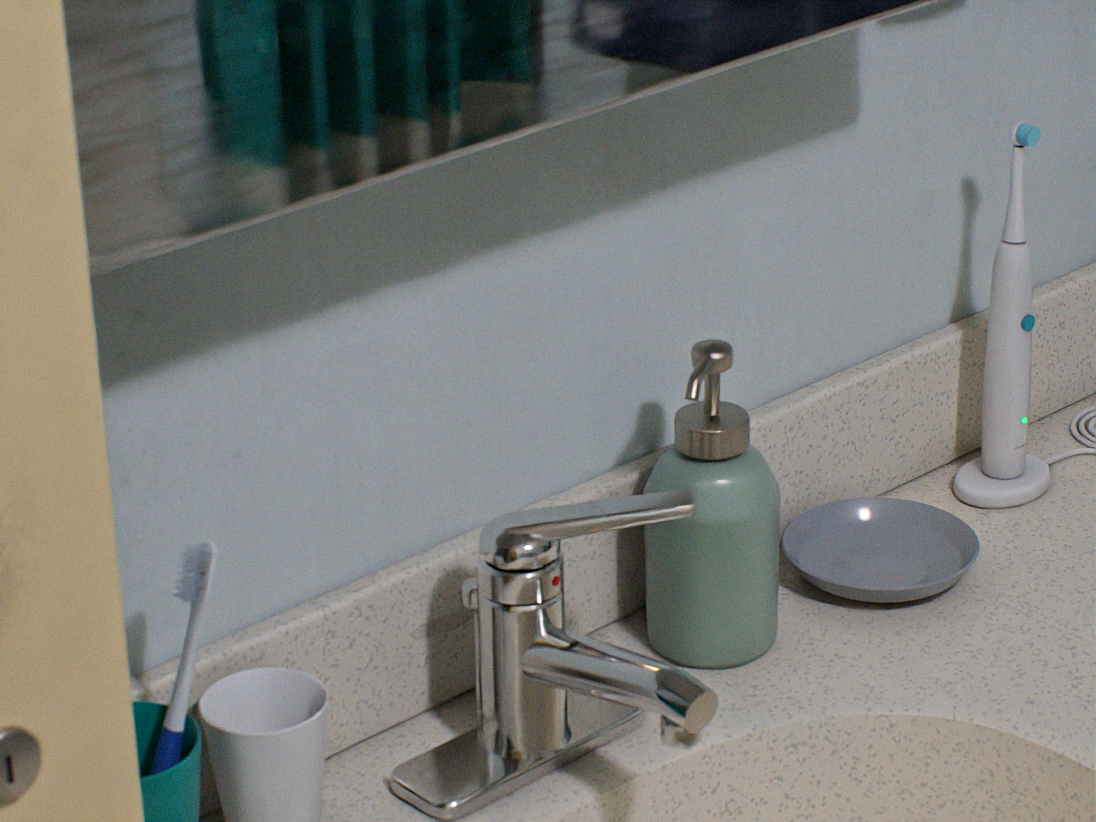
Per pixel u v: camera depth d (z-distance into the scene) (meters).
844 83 1.655
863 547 1.701
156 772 1.362
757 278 1.656
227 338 1.397
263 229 1.392
